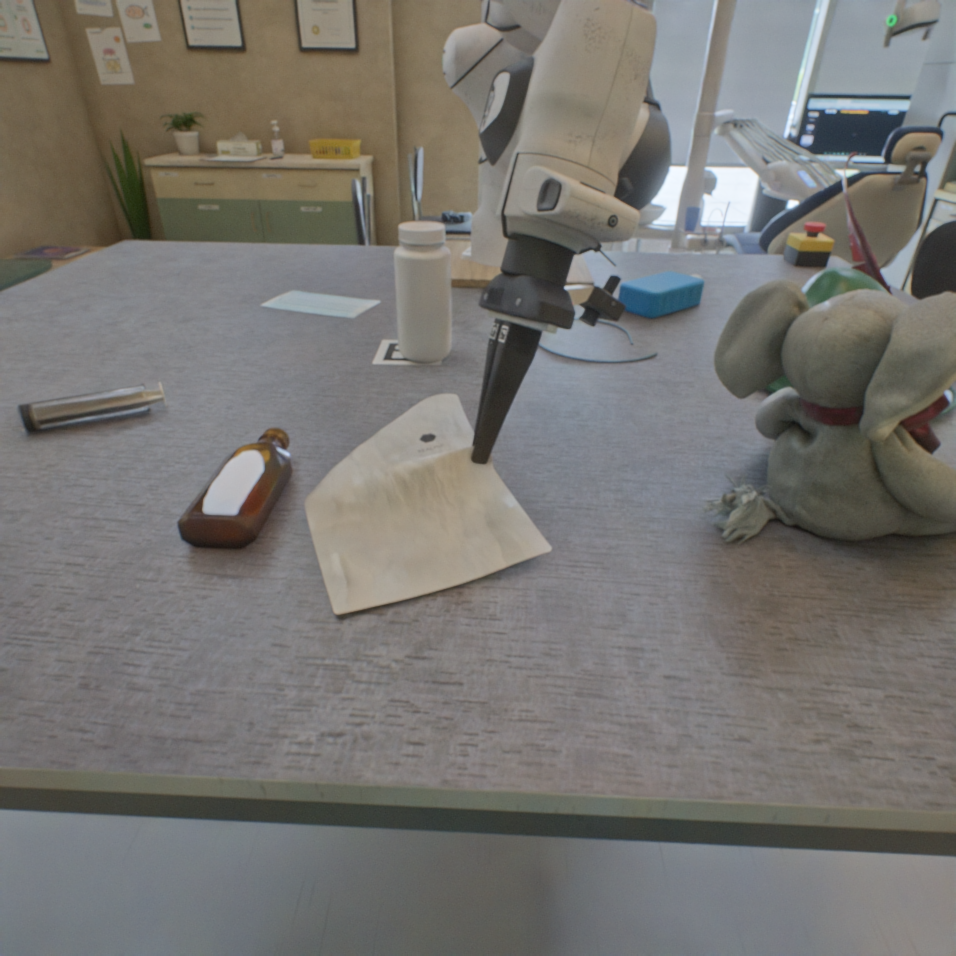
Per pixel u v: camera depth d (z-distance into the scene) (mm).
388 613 449
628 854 929
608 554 509
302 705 382
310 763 350
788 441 540
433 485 545
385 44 3601
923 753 360
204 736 363
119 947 822
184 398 746
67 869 901
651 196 597
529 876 902
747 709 384
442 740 363
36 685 392
